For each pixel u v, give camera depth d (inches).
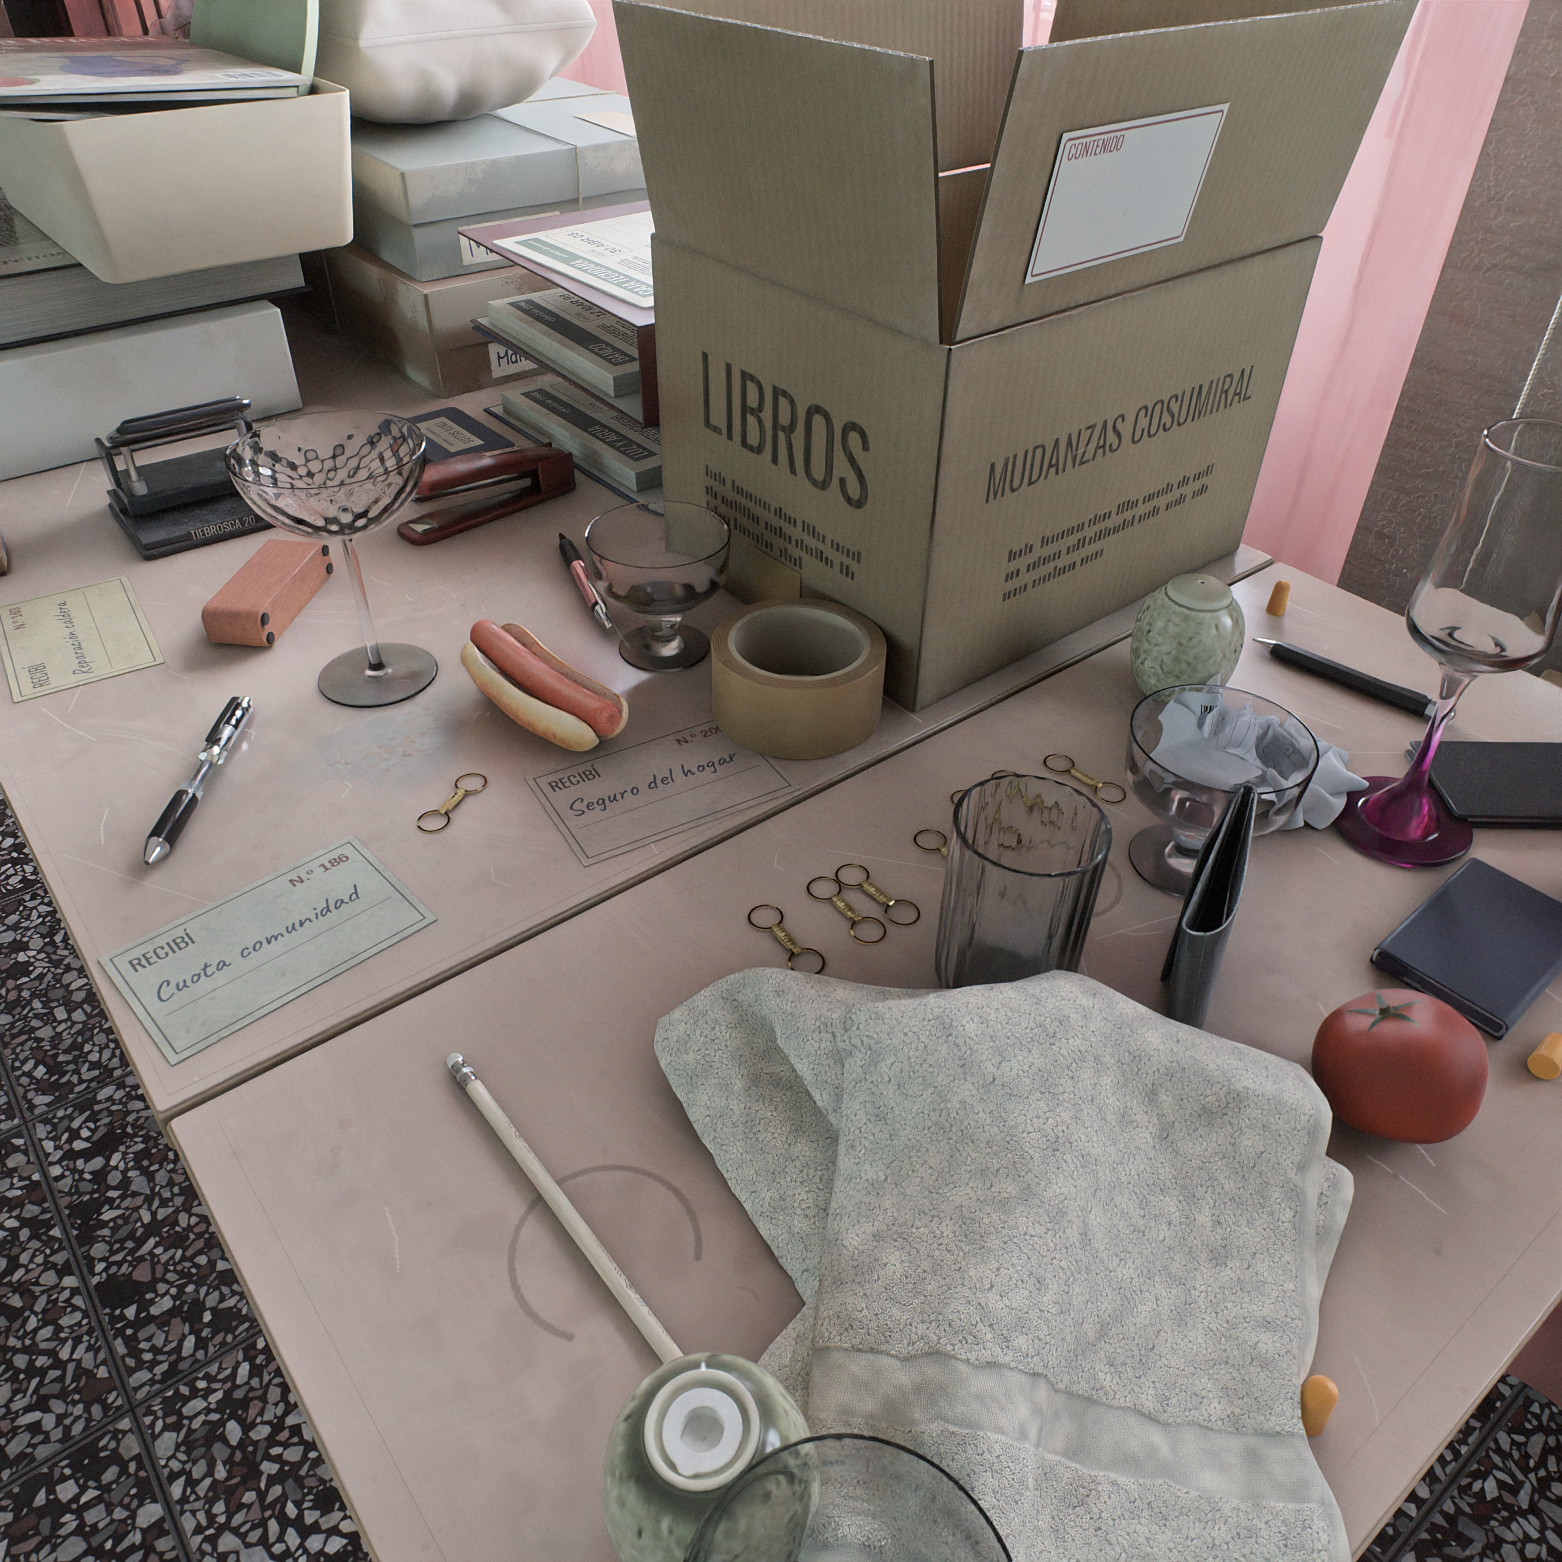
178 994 21.91
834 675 26.94
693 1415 13.59
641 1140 19.74
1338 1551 15.06
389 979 22.31
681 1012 20.32
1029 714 29.19
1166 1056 18.15
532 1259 18.10
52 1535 41.52
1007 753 27.97
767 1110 19.41
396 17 39.39
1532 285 36.89
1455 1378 16.99
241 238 37.22
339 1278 17.82
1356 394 35.25
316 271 48.28
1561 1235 18.74
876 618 28.74
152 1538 41.50
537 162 42.50
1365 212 32.59
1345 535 37.90
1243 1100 18.14
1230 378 30.88
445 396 43.99
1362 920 23.97
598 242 38.81
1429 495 41.73
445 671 30.24
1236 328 29.93
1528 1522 42.55
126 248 35.41
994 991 18.24
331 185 37.97
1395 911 24.18
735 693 27.21
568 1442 16.10
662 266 29.91
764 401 28.87
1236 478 33.62
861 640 28.42
